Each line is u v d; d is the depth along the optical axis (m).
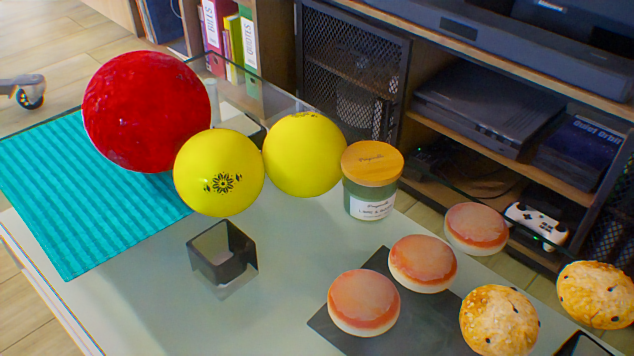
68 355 1.156
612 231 1.065
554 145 1.138
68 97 1.919
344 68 1.481
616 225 1.052
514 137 1.149
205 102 0.896
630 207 1.012
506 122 1.189
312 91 1.546
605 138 1.160
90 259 0.812
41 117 1.823
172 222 0.872
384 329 0.715
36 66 2.081
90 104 0.831
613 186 1.012
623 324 0.709
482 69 1.366
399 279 0.777
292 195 0.882
